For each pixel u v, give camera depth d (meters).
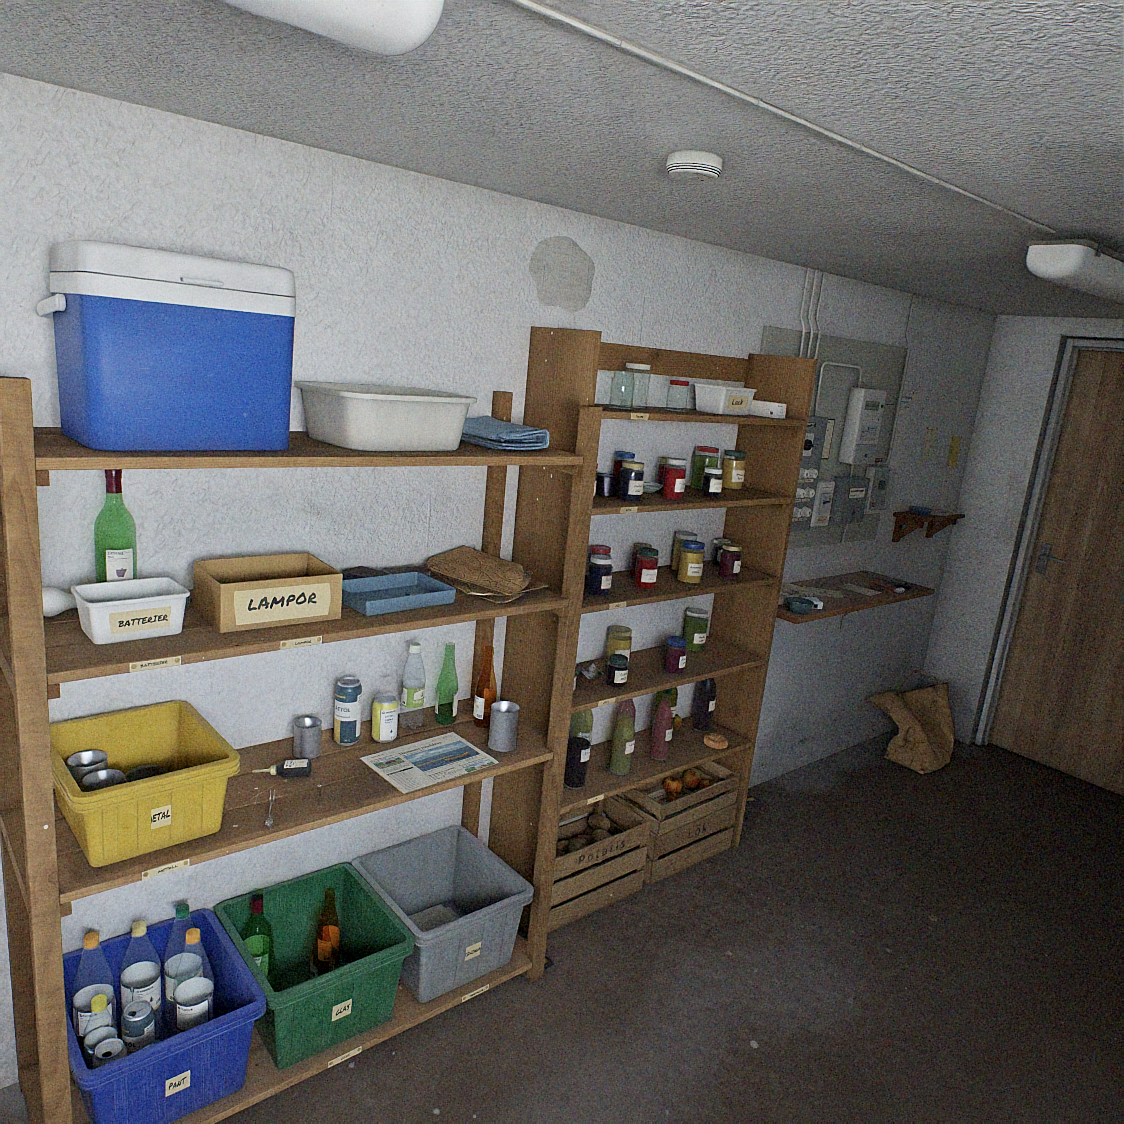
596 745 2.918
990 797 3.783
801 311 3.064
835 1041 2.293
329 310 1.960
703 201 2.020
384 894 2.230
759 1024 2.327
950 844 3.355
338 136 1.722
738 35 1.000
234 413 1.563
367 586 2.017
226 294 1.498
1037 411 3.953
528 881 2.556
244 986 1.895
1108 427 3.829
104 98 1.584
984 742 4.348
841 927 2.777
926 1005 2.461
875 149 1.425
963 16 0.888
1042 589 4.101
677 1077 2.126
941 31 0.931
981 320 3.968
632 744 2.709
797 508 3.209
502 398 2.285
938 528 4.084
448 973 2.211
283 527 2.017
